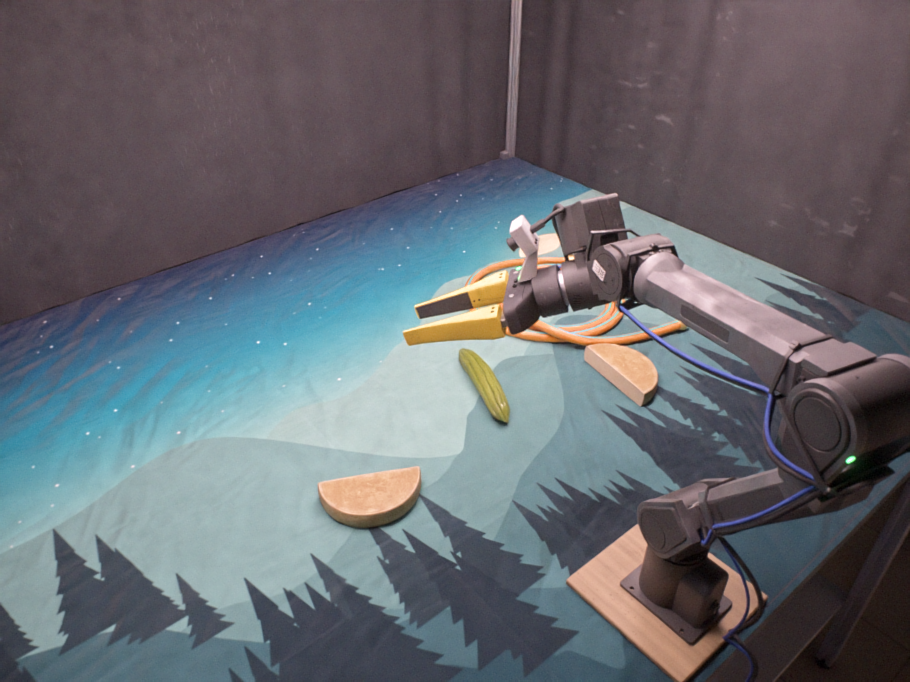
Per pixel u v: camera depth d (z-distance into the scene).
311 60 1.468
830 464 0.513
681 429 1.072
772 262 1.458
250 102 1.426
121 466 1.024
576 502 0.961
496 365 1.203
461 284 1.412
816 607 1.575
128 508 0.961
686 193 1.555
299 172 1.569
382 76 1.592
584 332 1.249
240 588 0.859
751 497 0.627
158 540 0.918
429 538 0.916
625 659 0.781
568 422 1.088
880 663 1.709
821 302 1.345
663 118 1.533
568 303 0.825
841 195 1.301
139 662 0.785
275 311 1.342
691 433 1.065
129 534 0.926
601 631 0.808
